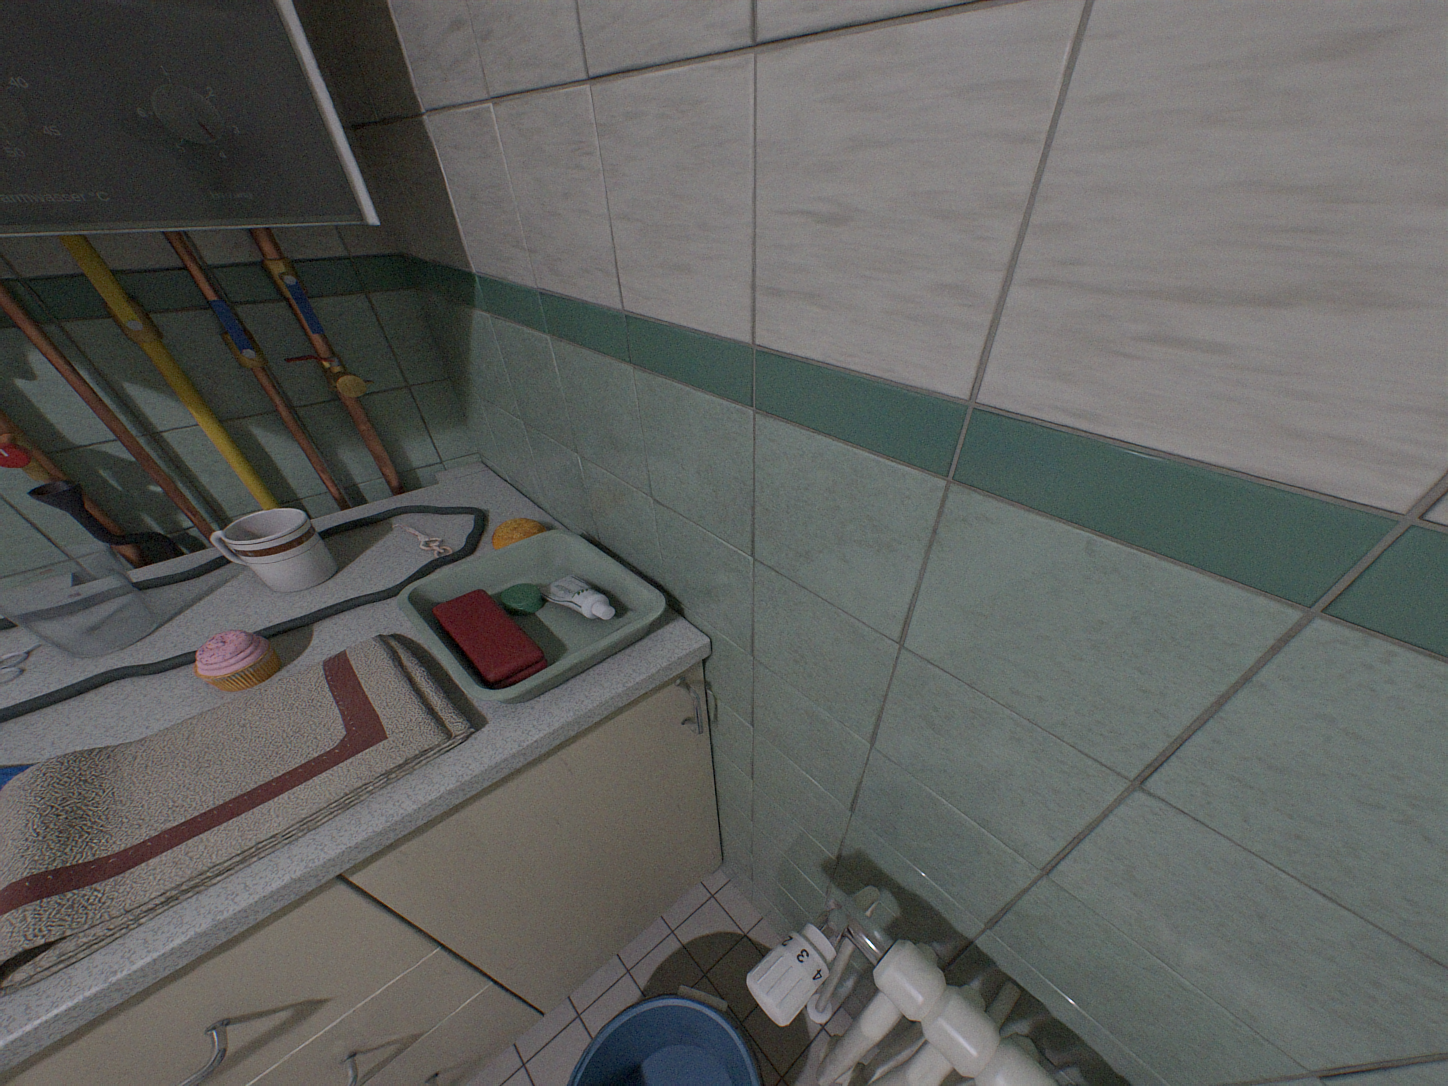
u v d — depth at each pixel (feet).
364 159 2.285
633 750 2.186
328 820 1.439
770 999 1.379
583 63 1.113
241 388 2.405
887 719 1.447
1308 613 0.674
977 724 1.201
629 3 0.962
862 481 1.105
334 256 2.386
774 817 2.499
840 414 1.061
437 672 1.877
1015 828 1.278
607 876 2.623
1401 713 0.651
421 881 1.744
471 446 3.200
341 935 1.630
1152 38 0.538
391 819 1.449
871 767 1.631
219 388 2.358
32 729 1.679
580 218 1.374
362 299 2.523
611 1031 2.642
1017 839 1.293
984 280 0.757
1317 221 0.518
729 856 3.518
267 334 2.370
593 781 2.109
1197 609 0.760
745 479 1.395
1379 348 0.527
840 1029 3.185
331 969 1.678
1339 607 0.644
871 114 0.760
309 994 1.670
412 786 1.526
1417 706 0.637
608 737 2.022
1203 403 0.645
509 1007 2.653
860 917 1.556
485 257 1.886
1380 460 0.562
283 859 1.361
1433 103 0.445
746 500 1.437
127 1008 1.283
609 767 2.133
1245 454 0.640
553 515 2.752
